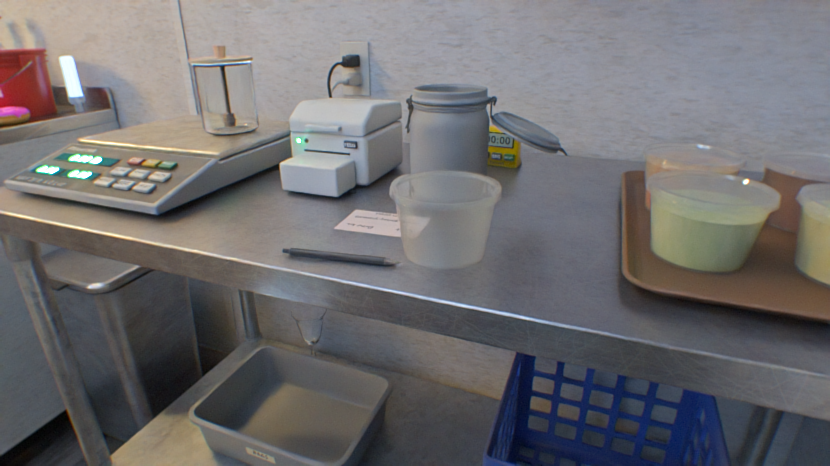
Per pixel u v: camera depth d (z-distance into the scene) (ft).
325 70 3.623
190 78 4.123
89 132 4.396
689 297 1.400
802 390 1.181
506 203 2.291
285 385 4.045
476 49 3.152
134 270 3.728
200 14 3.863
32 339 4.168
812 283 1.532
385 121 2.585
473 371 4.135
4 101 4.021
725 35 2.619
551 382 3.876
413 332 4.229
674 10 2.667
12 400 4.076
